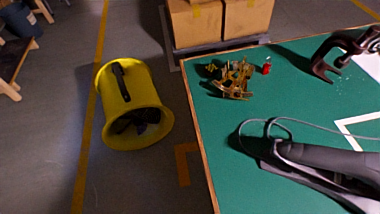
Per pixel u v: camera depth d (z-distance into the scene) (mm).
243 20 1542
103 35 2113
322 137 436
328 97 496
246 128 466
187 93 545
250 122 474
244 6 1458
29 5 2712
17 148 1379
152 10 2332
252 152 430
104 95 1129
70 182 1203
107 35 2107
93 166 1250
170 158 1235
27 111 1573
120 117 1133
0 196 1191
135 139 1229
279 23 1958
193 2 1431
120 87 991
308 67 562
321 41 621
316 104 487
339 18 1919
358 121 450
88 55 1931
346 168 301
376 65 542
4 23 2079
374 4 2003
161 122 1234
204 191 1104
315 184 361
